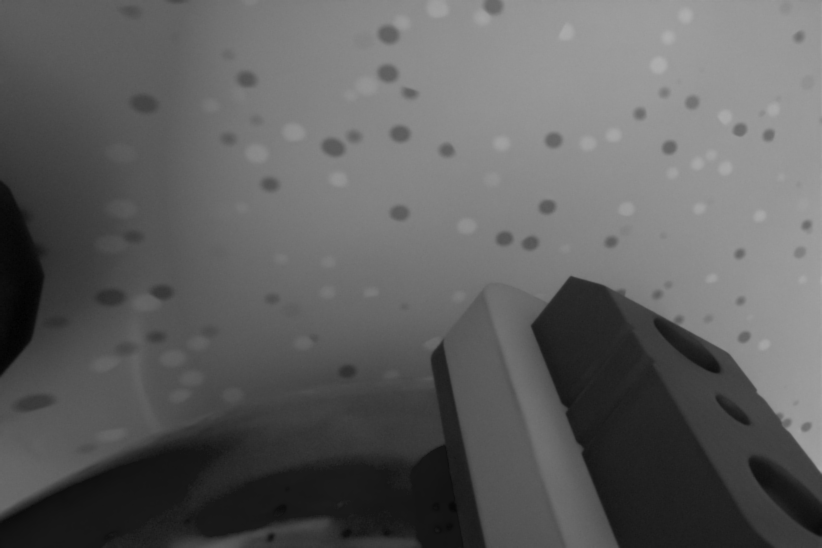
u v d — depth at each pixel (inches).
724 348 3.95
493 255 3.28
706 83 3.35
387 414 2.45
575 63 3.10
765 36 3.37
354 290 3.11
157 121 2.63
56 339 2.79
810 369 4.24
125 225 2.72
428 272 3.20
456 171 3.09
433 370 2.22
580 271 3.46
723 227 3.67
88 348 2.83
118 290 2.79
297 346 3.11
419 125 2.97
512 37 2.97
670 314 3.74
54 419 2.89
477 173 3.12
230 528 2.02
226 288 2.92
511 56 3.00
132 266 2.78
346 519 2.09
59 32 2.47
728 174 3.57
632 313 2.09
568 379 2.01
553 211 3.31
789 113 3.57
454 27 2.88
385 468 2.25
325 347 3.15
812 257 3.95
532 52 3.02
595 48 3.11
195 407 3.05
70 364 2.84
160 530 2.02
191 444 2.26
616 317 2.02
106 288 2.78
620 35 3.12
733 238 3.71
